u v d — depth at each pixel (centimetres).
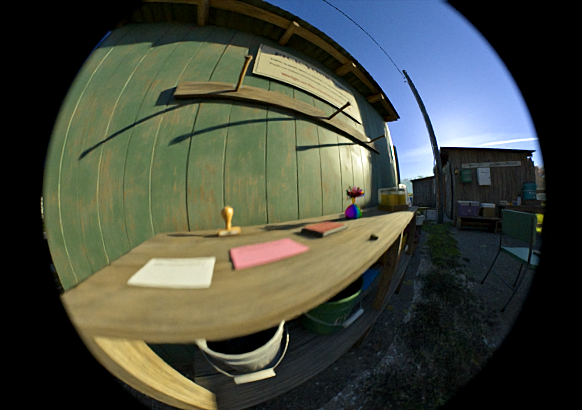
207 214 35.1
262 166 44.9
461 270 49.5
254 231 35.5
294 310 9.1
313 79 56.2
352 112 76.9
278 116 47.2
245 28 28.0
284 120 48.8
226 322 6.1
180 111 25.9
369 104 105.1
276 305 8.9
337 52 50.7
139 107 14.7
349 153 73.2
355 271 14.0
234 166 39.6
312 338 28.9
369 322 30.6
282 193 49.5
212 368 11.2
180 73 20.5
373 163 93.9
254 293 10.4
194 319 5.3
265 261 17.3
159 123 22.0
